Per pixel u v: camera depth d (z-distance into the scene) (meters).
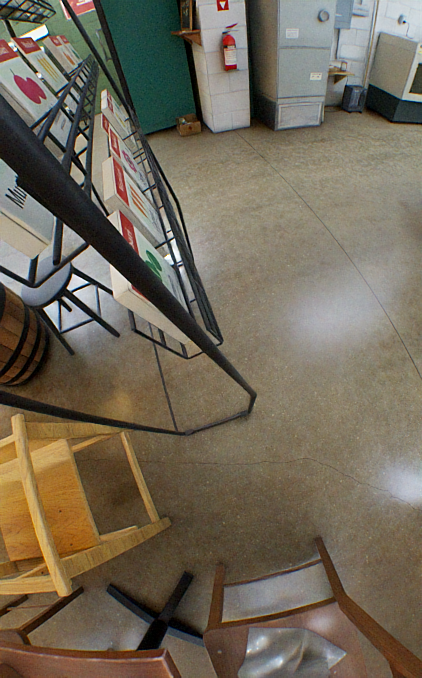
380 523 0.826
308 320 1.233
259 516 0.925
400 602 0.647
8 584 0.330
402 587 0.678
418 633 0.546
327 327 1.206
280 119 1.935
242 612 0.756
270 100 1.821
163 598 0.812
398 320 1.166
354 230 1.428
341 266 1.333
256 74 1.757
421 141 1.892
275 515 0.918
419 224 1.404
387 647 0.229
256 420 1.085
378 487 0.891
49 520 0.543
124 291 0.196
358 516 0.858
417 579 0.675
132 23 1.206
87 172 0.146
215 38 1.272
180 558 0.886
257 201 1.614
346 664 0.340
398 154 1.776
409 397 1.014
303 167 1.741
